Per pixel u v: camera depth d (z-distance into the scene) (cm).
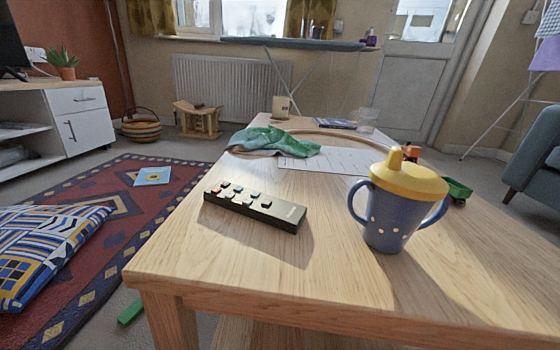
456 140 219.6
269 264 24.5
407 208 23.1
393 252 26.9
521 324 20.3
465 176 168.8
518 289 23.8
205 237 27.7
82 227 75.5
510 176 123.8
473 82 196.5
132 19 199.0
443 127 226.5
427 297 22.1
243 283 22.1
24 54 120.4
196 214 31.9
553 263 27.9
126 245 80.1
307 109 223.5
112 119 213.6
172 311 25.7
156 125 184.7
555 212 127.1
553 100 178.7
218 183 37.3
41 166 120.5
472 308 21.4
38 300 60.2
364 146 70.9
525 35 178.2
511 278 25.2
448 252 28.4
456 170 179.5
